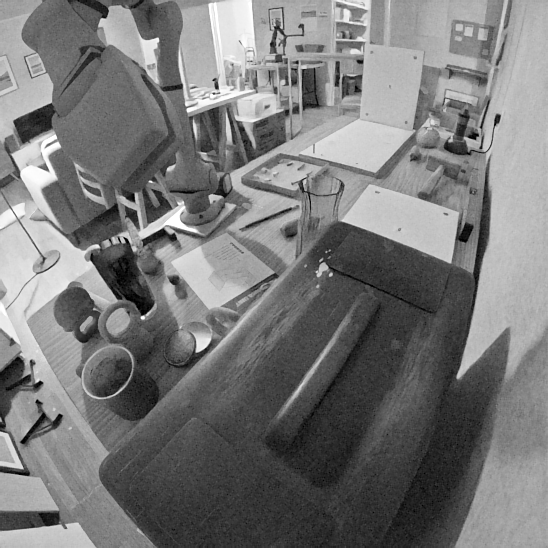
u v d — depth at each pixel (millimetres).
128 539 744
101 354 355
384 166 867
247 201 759
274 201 748
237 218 704
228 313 351
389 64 960
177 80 470
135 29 4097
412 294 270
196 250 626
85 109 169
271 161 919
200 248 630
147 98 171
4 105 3065
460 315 248
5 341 1170
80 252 1956
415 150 904
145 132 170
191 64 5173
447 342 230
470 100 2947
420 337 237
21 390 1171
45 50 182
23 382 1205
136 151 178
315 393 195
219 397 217
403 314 257
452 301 261
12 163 3596
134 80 163
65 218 1808
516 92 623
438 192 748
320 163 873
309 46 3767
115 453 186
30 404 1119
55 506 791
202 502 159
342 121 1256
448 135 1554
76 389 407
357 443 182
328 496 159
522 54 593
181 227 679
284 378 224
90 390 325
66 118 177
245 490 165
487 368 283
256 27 4032
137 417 361
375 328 249
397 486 157
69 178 1715
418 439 177
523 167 412
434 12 2471
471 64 2646
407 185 779
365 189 768
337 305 272
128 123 167
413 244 565
